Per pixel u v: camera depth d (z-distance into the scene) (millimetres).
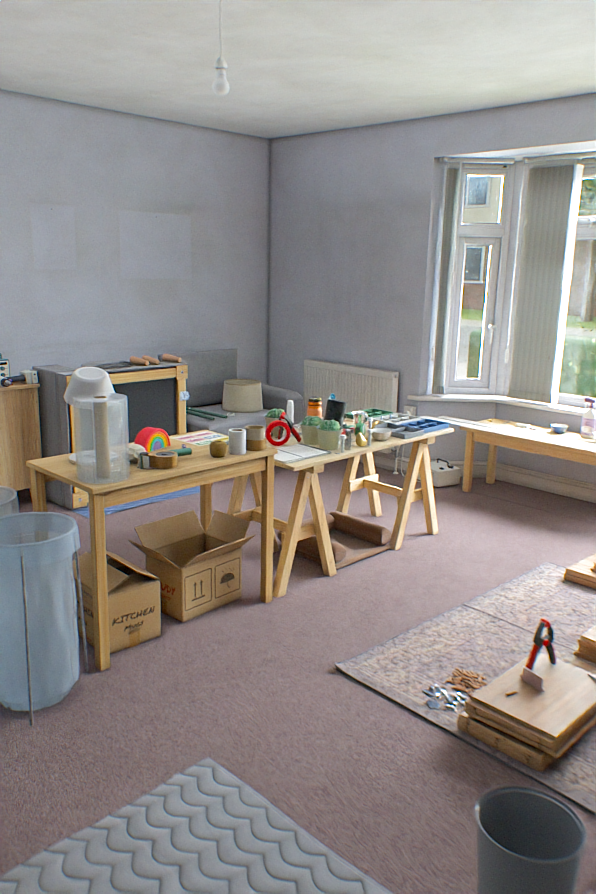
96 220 5141
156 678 2814
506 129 4665
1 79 4295
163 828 2082
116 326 5395
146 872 1937
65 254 5028
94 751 2398
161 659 2946
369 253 5548
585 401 4795
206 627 3207
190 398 5542
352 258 5668
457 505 4907
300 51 3534
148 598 3041
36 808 2153
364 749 2434
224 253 5959
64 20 3183
